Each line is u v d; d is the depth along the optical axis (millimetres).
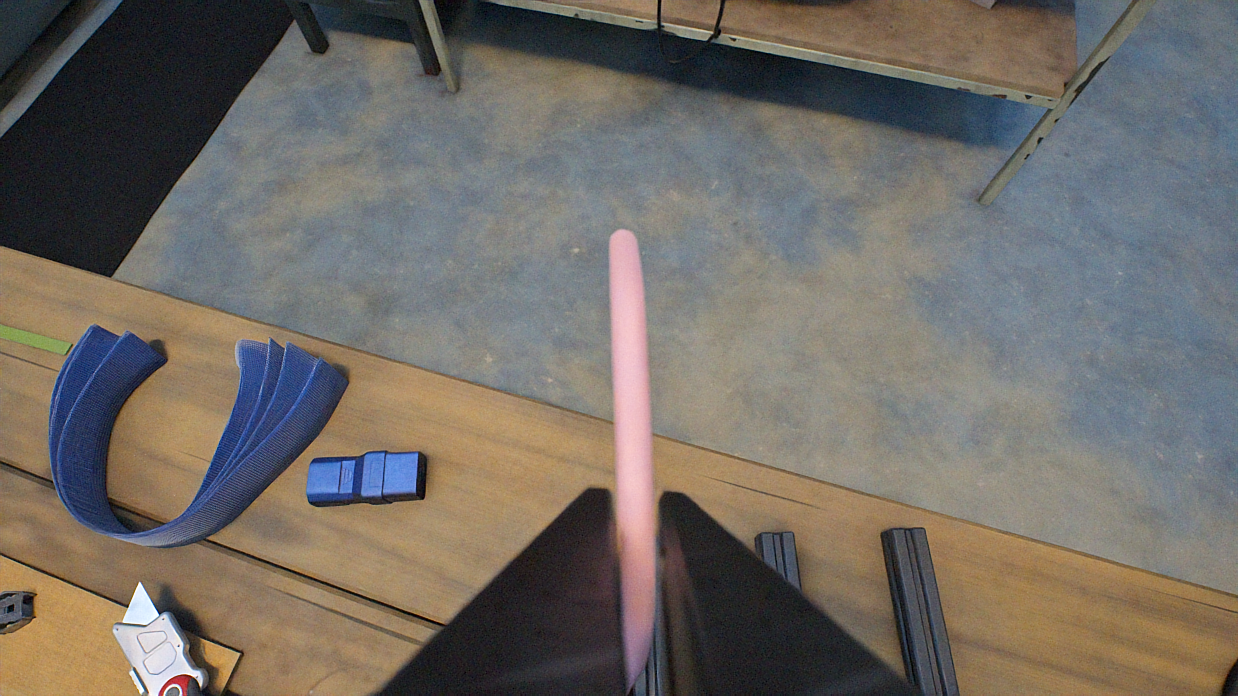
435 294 1458
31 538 401
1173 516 1194
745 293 1432
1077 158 1562
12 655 367
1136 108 1625
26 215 1594
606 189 1567
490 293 1454
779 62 1730
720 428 1302
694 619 72
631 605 100
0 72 1722
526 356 1385
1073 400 1300
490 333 1411
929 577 355
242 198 1596
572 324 1414
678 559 85
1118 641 355
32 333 463
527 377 1364
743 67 1727
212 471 381
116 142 1688
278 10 1888
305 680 362
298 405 397
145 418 433
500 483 406
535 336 1404
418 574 385
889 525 387
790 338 1381
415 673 60
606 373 1361
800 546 384
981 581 372
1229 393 1293
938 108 1644
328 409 424
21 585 384
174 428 430
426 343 1406
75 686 359
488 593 73
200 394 440
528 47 1787
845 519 390
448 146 1643
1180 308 1379
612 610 72
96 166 1654
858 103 1659
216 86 1762
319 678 362
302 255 1516
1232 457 1237
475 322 1424
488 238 1518
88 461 406
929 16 1295
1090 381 1316
